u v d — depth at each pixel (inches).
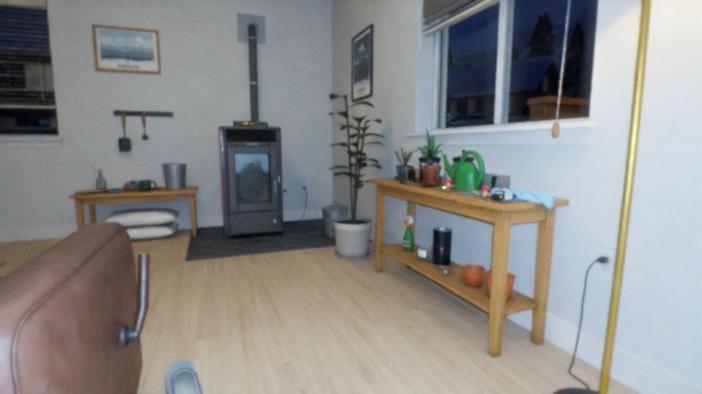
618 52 46.49
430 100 94.85
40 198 122.13
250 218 123.61
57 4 116.67
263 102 145.40
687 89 39.74
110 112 126.47
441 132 80.30
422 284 83.35
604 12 47.82
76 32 119.65
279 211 128.26
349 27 133.15
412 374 50.05
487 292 59.51
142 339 58.95
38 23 117.32
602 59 48.50
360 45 123.58
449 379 48.90
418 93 93.26
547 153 57.53
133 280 41.29
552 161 56.74
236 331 61.86
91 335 25.99
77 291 25.29
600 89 49.01
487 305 56.22
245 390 46.65
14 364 17.95
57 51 118.43
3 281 22.56
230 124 141.90
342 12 139.05
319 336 60.32
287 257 103.97
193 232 126.44
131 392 36.23
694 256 39.92
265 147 122.06
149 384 47.61
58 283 24.16
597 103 49.52
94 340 26.51
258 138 122.15
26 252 107.62
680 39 40.04
